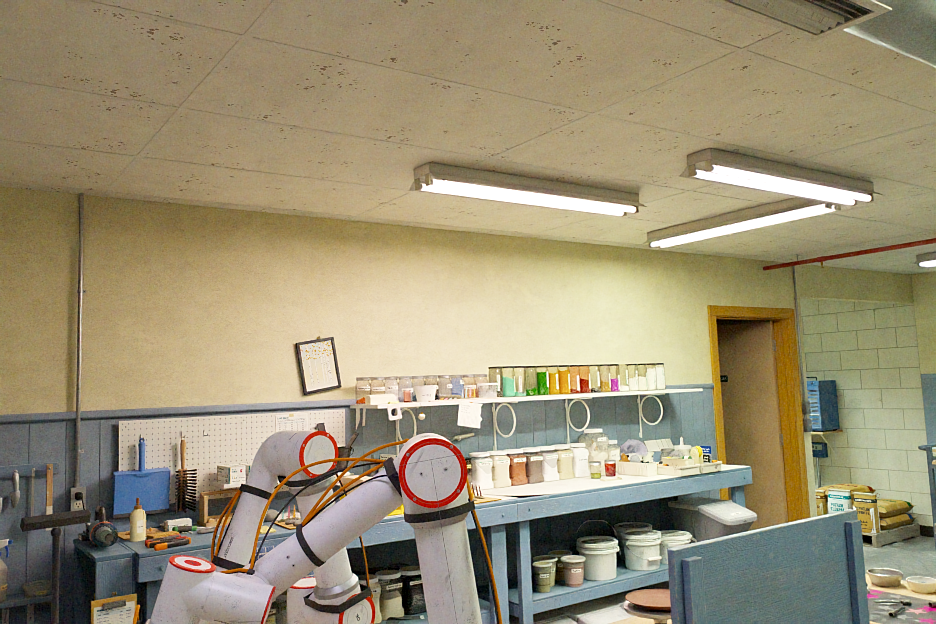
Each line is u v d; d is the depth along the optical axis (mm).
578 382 4892
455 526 1363
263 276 4029
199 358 3804
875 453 8008
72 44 2072
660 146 3179
